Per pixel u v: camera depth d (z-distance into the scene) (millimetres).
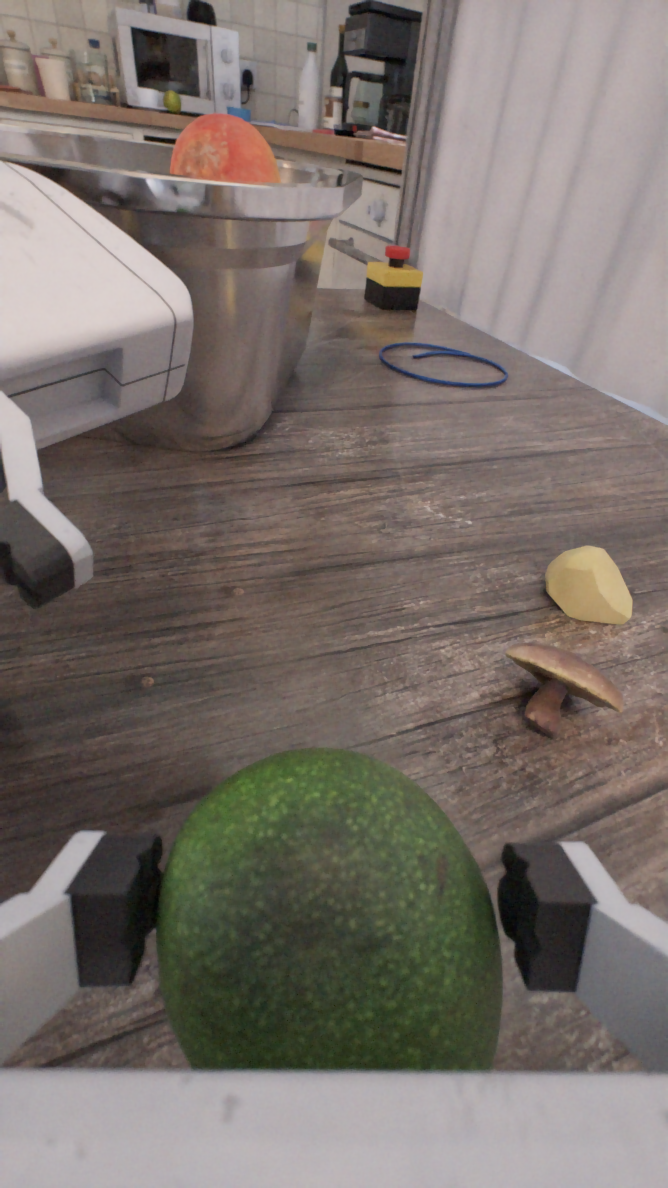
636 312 582
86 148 539
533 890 84
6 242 137
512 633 294
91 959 82
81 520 332
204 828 85
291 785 86
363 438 467
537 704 234
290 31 2389
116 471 381
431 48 736
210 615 280
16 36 2096
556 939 83
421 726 240
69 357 133
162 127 2026
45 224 146
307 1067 71
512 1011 163
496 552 353
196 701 238
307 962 72
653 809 220
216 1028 74
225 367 360
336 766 91
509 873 95
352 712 242
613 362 619
